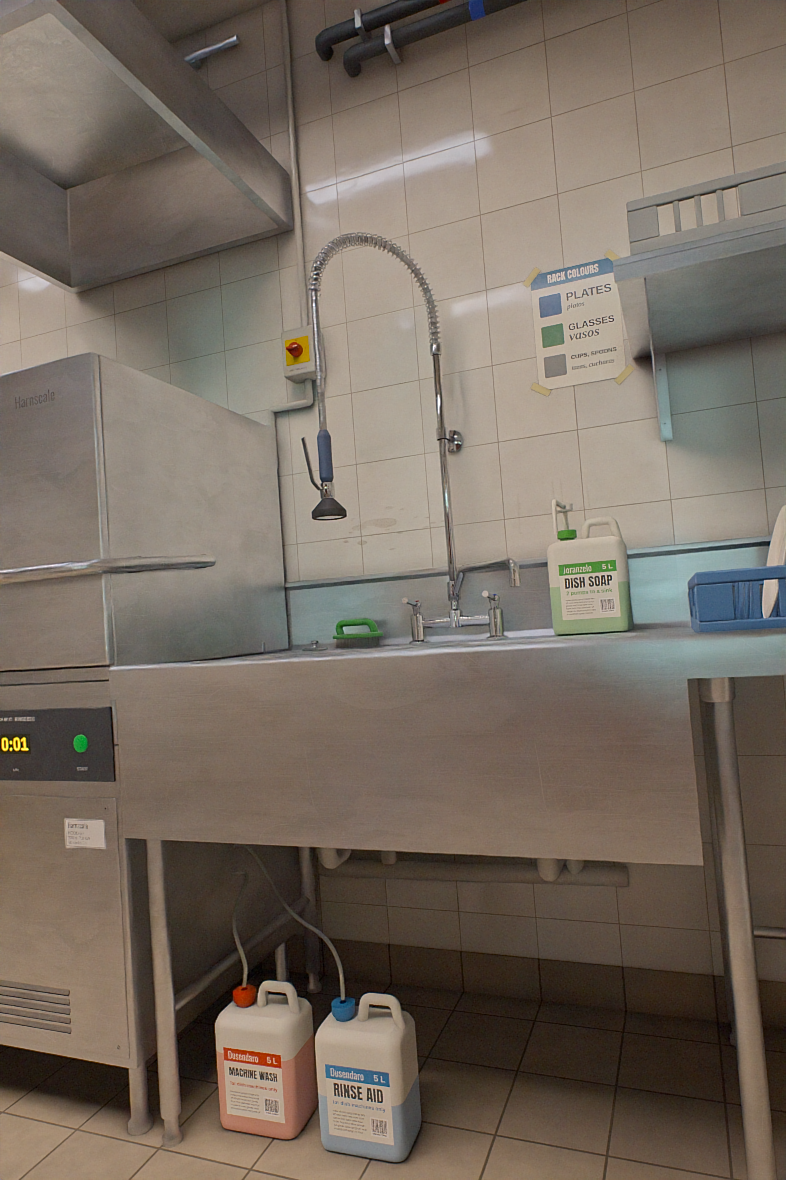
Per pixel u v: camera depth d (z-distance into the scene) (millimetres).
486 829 1140
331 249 1724
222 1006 1912
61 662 1459
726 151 1717
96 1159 1378
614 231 1805
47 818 1480
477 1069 1569
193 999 1565
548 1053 1608
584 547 1649
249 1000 1472
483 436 1914
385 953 1979
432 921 1939
